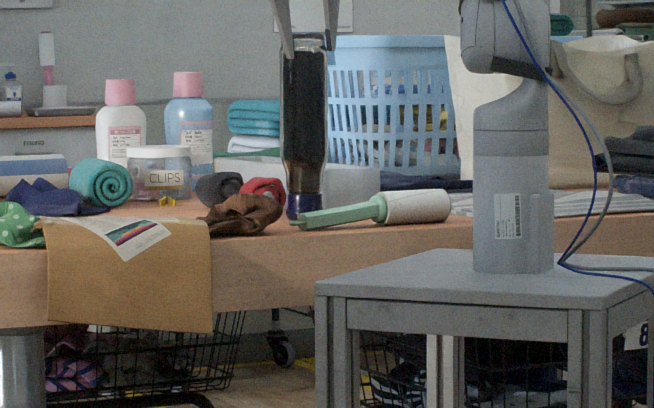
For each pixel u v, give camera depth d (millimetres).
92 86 5372
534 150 2003
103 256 2108
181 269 2143
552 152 2985
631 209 2516
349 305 1944
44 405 2164
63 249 2091
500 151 1999
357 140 3311
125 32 5407
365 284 1933
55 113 4953
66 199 2607
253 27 5604
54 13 5296
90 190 2658
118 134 2953
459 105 3084
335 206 2688
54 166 2911
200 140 3024
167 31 5470
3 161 2876
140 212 2612
